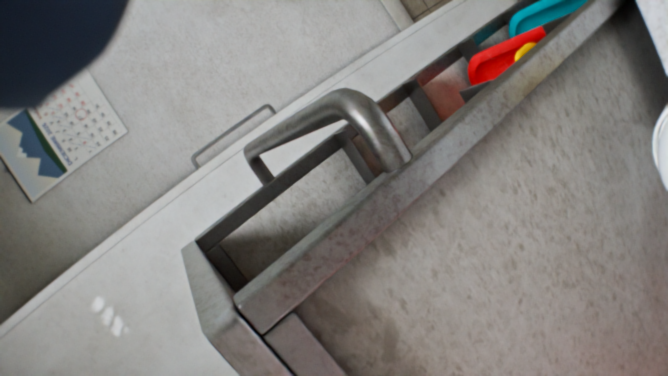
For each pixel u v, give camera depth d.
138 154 1.439
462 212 0.282
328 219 0.244
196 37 1.524
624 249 0.366
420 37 1.221
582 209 0.337
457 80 0.685
